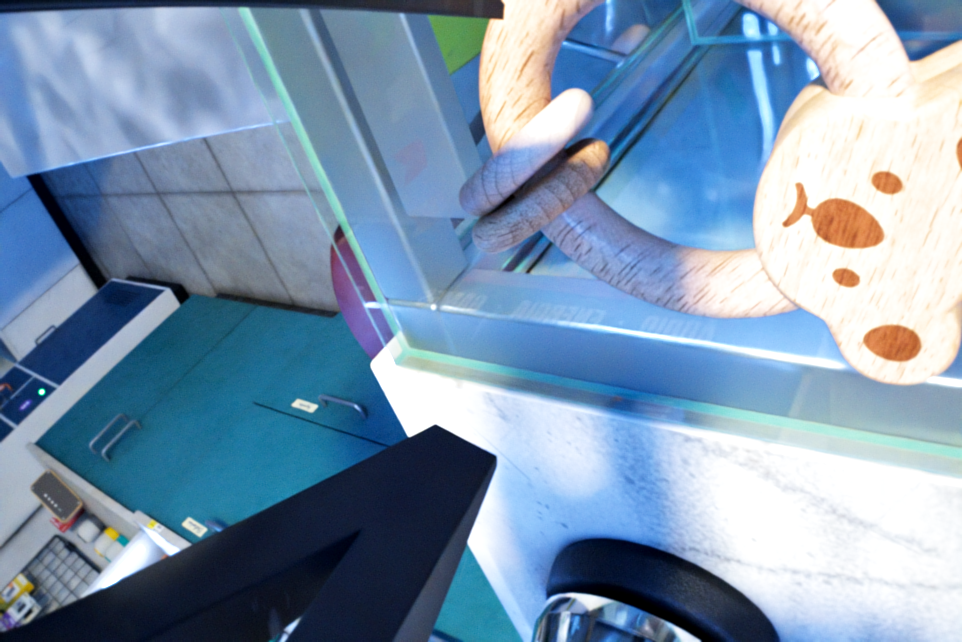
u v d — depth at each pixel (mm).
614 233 128
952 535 145
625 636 203
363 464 88
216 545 78
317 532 79
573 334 187
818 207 96
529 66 110
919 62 89
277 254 2195
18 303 2873
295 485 1494
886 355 106
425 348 230
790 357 153
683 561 212
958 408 133
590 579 223
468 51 280
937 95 79
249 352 2087
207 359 2138
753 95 301
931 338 99
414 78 160
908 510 148
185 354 2209
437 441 91
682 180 265
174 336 2328
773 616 207
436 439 91
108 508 1720
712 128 289
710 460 176
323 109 183
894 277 96
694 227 239
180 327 2362
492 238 124
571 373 198
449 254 216
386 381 241
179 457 1804
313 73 176
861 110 84
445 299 215
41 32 379
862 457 150
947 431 139
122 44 341
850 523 162
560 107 114
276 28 172
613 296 190
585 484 215
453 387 220
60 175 2785
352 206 203
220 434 1824
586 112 116
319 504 82
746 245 222
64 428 2117
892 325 102
